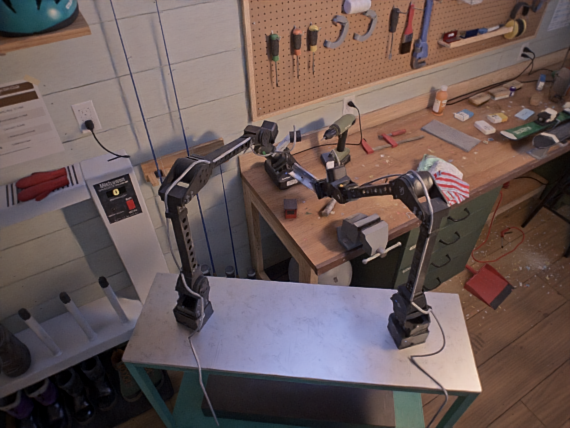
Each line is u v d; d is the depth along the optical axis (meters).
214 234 2.072
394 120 2.202
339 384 1.219
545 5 2.287
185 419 1.720
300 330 1.321
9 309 1.699
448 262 2.074
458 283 2.486
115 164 1.447
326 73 1.779
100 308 1.881
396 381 1.191
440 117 2.220
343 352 1.262
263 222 2.210
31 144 1.345
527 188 2.862
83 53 1.262
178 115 1.564
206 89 1.558
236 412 1.652
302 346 1.280
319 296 1.417
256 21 1.468
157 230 1.860
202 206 1.913
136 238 1.656
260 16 1.464
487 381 2.033
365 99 2.037
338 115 2.008
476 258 2.627
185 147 1.668
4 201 1.309
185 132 1.626
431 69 2.155
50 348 1.662
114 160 1.465
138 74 1.391
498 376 2.050
